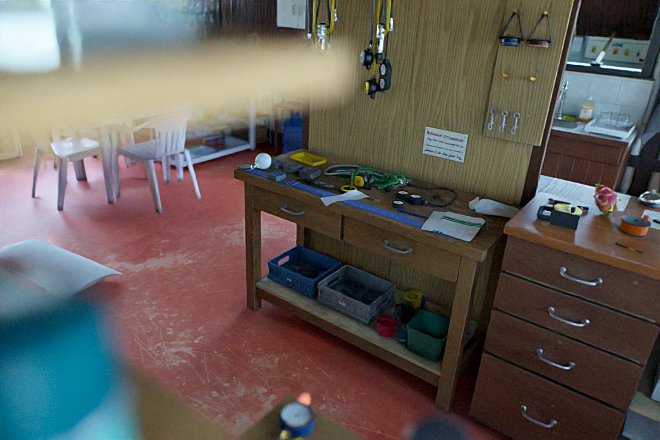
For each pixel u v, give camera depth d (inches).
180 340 99.60
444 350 87.93
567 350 68.36
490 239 74.36
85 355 6.81
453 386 83.95
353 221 85.16
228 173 190.26
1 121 4.41
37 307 7.23
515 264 69.08
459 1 82.83
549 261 66.10
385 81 90.48
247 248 104.54
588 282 62.32
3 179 173.58
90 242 134.97
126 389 15.93
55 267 112.07
